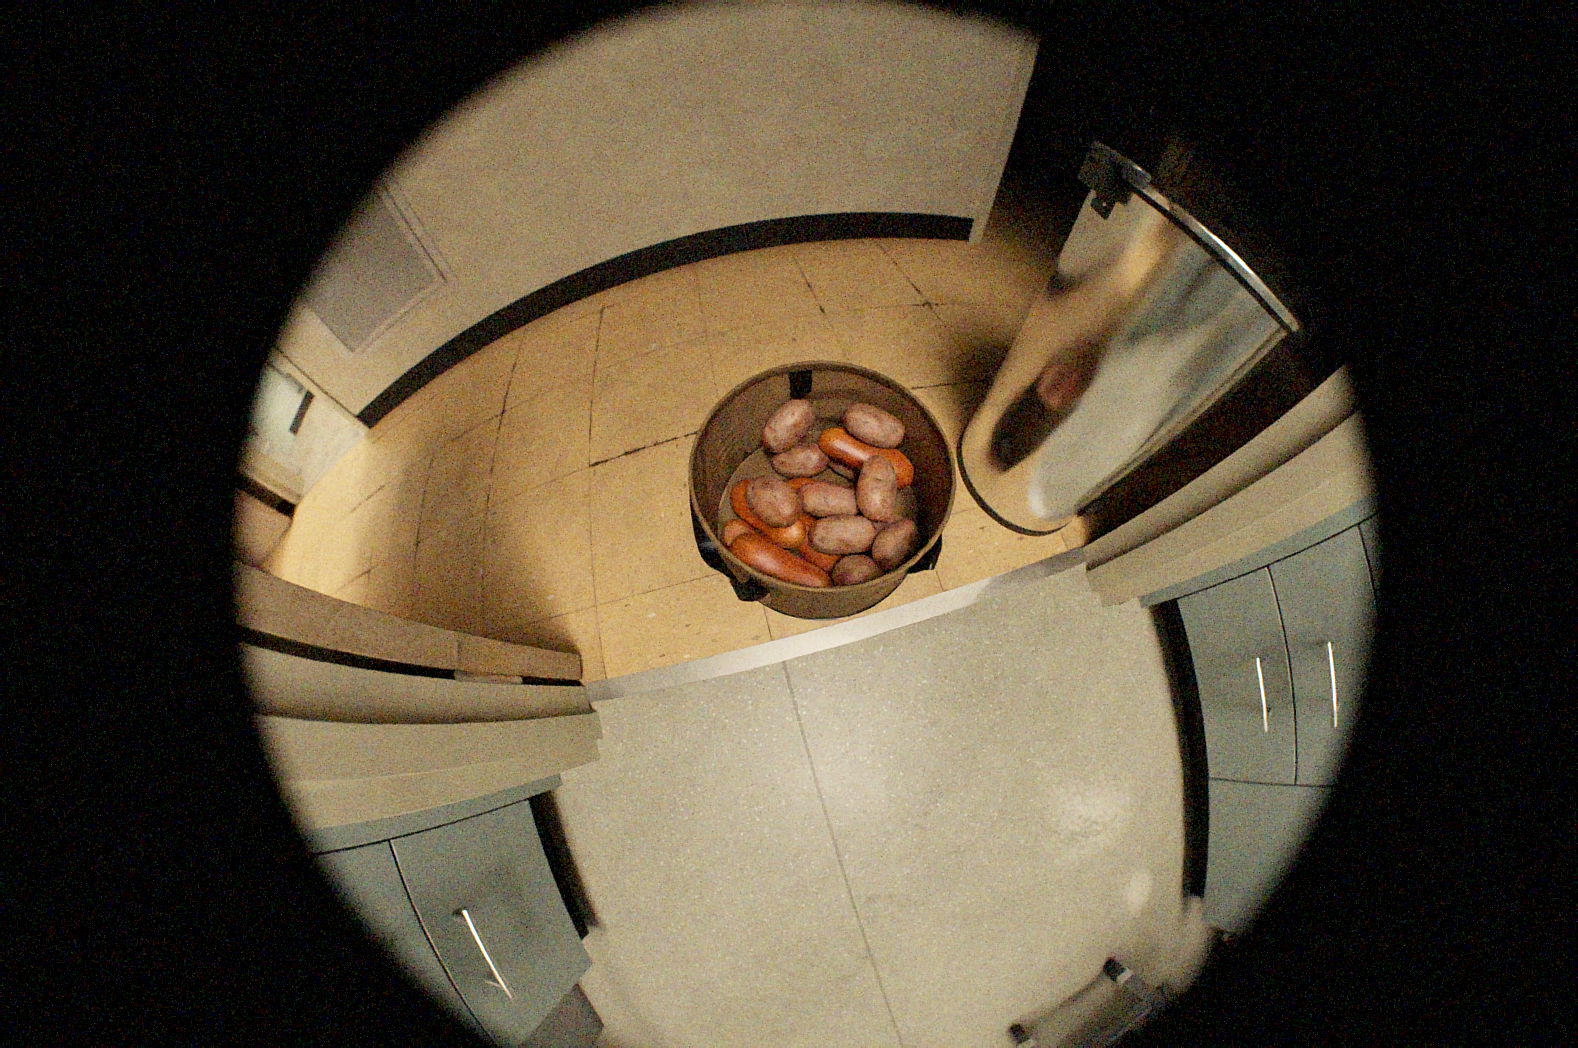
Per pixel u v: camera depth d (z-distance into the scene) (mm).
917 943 437
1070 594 627
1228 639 387
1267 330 124
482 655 346
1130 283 215
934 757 549
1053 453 456
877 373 532
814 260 928
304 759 74
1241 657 355
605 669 590
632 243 807
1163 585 454
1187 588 482
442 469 729
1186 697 535
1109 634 602
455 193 376
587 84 293
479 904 223
